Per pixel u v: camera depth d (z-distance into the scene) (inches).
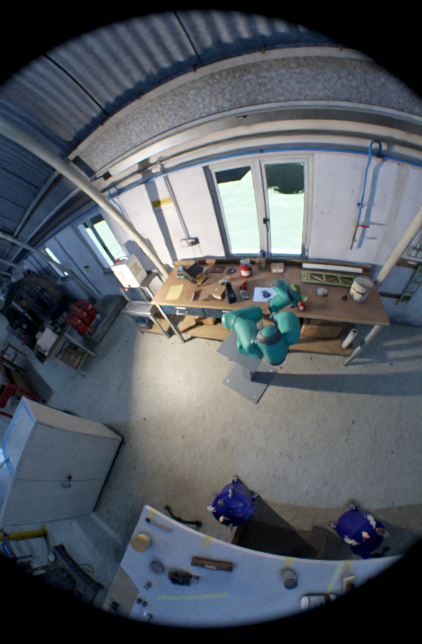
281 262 62.19
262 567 13.08
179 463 56.37
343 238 46.96
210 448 58.08
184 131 25.34
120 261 74.52
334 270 53.42
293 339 27.73
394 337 58.26
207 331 85.02
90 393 88.99
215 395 72.21
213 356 84.98
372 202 32.64
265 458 50.30
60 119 17.18
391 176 23.37
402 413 38.52
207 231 66.10
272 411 61.08
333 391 57.25
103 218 76.02
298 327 28.54
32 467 27.06
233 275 65.94
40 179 34.93
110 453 57.93
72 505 34.61
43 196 42.79
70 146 26.12
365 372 56.01
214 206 57.76
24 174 30.21
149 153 33.65
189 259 81.74
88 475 45.49
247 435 57.90
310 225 50.47
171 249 79.77
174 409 72.53
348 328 63.28
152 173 50.23
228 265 71.09
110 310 124.03
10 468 22.00
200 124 23.09
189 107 19.62
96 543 31.61
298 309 48.01
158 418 71.30
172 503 45.41
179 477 52.45
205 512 41.26
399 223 31.73
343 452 41.41
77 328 109.40
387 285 50.49
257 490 43.15
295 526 29.84
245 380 72.38
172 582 11.97
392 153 18.38
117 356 102.14
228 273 67.57
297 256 63.36
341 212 40.56
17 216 52.41
